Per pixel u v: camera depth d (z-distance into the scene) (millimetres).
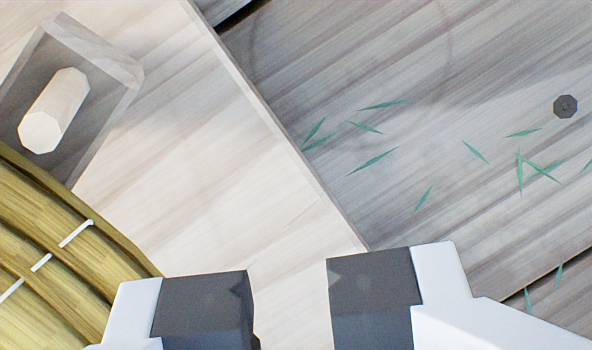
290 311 356
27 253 191
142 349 108
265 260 350
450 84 342
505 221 358
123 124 335
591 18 335
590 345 95
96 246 203
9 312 188
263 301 355
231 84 330
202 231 347
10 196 197
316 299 355
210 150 338
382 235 360
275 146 337
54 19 220
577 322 371
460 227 359
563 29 336
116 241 211
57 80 211
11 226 192
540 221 358
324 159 351
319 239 348
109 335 112
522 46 338
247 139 336
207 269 351
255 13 336
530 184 354
